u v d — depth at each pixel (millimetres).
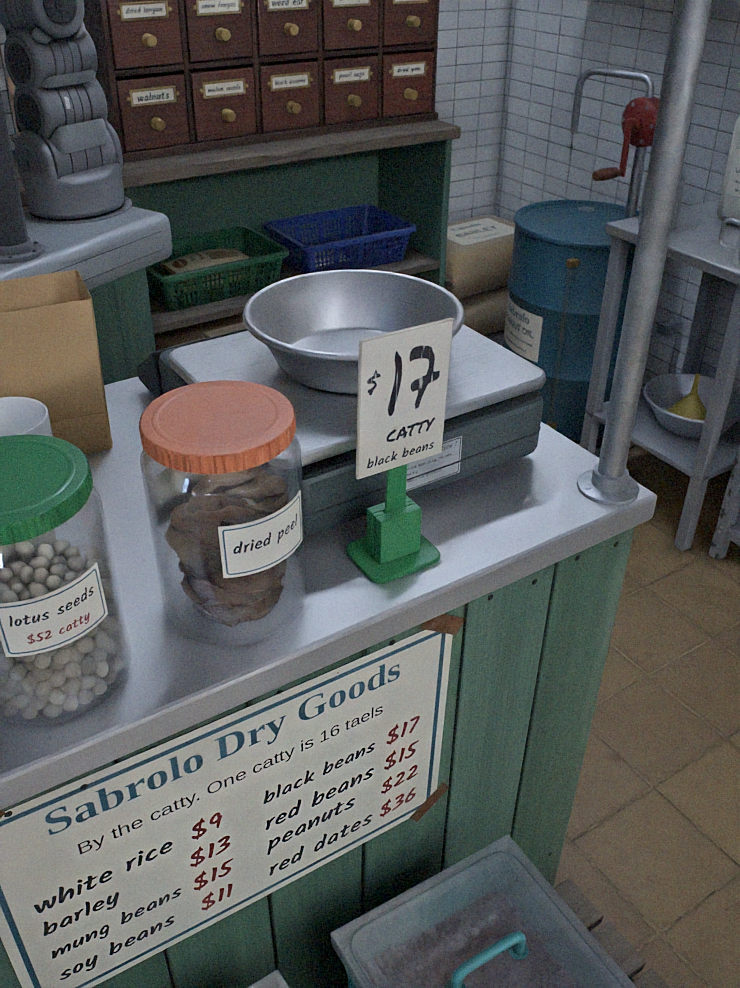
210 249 2454
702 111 2200
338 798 820
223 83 1987
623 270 2068
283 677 680
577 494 856
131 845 692
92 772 631
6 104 2019
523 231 2282
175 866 736
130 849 694
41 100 1362
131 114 1910
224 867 775
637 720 1708
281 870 827
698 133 2230
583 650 944
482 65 2678
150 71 1892
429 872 998
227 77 1986
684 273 2405
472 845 1026
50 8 1313
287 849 815
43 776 593
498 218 2847
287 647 680
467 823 992
